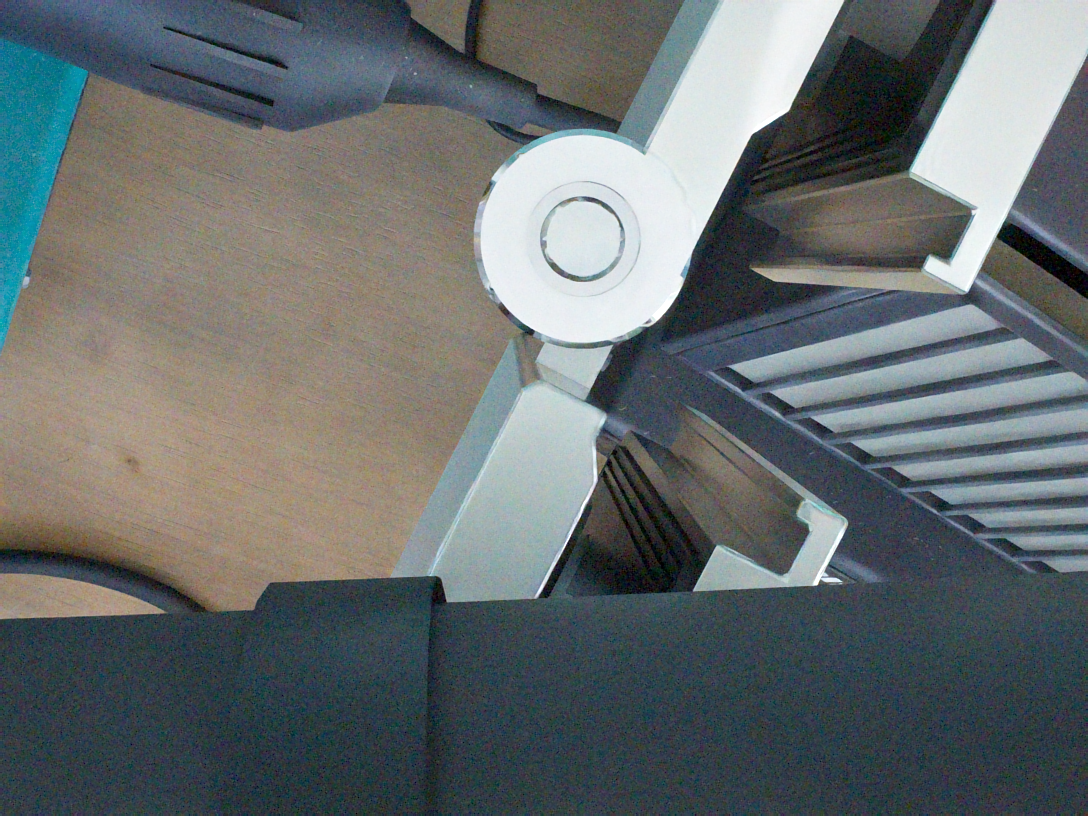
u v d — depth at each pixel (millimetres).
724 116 141
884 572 450
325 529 443
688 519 162
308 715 73
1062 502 398
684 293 440
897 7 161
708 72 141
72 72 335
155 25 295
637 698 76
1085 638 78
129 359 433
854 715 74
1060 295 325
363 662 76
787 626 80
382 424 448
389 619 80
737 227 429
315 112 310
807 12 141
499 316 458
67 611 425
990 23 141
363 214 451
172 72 301
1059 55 142
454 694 76
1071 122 320
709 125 141
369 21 305
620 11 473
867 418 420
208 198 440
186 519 434
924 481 436
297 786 71
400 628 79
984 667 77
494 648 79
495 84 320
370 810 70
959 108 142
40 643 82
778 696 75
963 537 456
